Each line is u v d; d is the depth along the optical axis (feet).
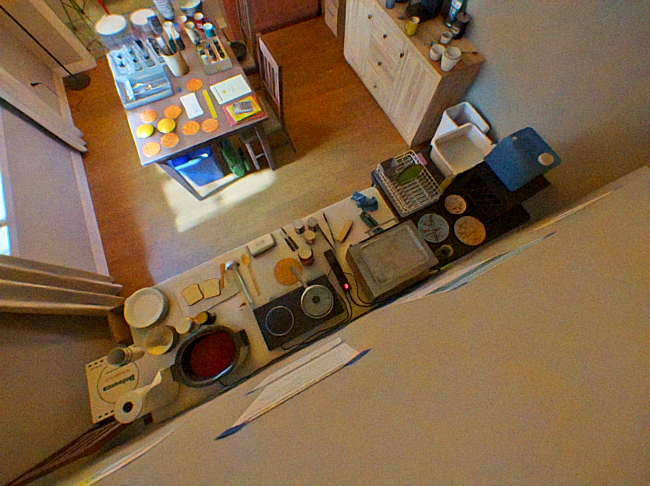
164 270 7.504
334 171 8.676
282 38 10.737
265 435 0.789
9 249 5.068
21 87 7.073
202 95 6.482
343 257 5.198
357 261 4.382
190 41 7.104
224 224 7.998
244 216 8.095
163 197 8.271
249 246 5.037
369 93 9.823
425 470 0.316
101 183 8.404
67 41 9.105
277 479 0.485
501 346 0.540
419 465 0.329
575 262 0.868
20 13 8.116
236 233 7.907
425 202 5.727
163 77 6.640
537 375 0.383
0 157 5.784
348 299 4.929
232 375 4.480
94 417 4.899
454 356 0.620
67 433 4.707
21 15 8.160
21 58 8.254
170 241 7.794
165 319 4.765
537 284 0.848
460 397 0.433
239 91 6.535
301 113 9.462
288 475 0.478
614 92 4.755
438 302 1.591
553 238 1.699
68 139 8.076
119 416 3.485
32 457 4.099
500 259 2.061
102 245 7.723
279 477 0.488
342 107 9.581
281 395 1.263
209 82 6.626
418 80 7.121
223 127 6.168
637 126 4.677
